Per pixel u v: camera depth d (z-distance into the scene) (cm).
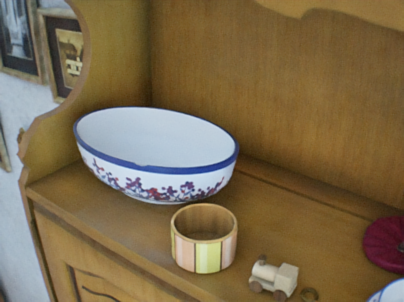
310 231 53.2
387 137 54.4
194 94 71.0
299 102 60.4
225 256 46.7
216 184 53.6
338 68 55.0
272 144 65.8
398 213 56.1
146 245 50.8
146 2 68.7
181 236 45.6
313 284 45.4
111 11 63.6
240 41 62.2
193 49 67.6
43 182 61.7
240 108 66.7
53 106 100.8
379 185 57.6
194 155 64.0
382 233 50.8
